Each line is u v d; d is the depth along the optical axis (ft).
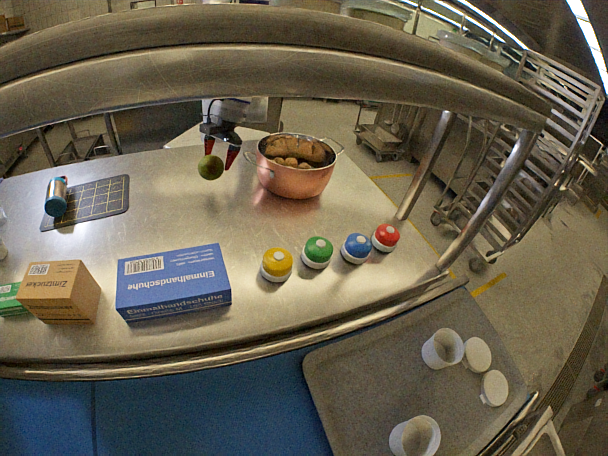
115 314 1.532
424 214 6.981
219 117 2.122
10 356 1.176
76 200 2.383
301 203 2.447
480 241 6.148
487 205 1.345
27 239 1.958
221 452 1.066
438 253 5.804
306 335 1.599
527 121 0.792
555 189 3.330
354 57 0.514
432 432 0.955
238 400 1.298
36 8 8.375
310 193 2.386
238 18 0.414
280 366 1.460
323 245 1.807
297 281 1.795
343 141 10.390
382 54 0.515
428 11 19.782
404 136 9.321
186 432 1.138
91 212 2.251
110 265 1.825
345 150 9.747
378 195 2.607
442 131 1.626
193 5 0.379
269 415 1.233
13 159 7.934
